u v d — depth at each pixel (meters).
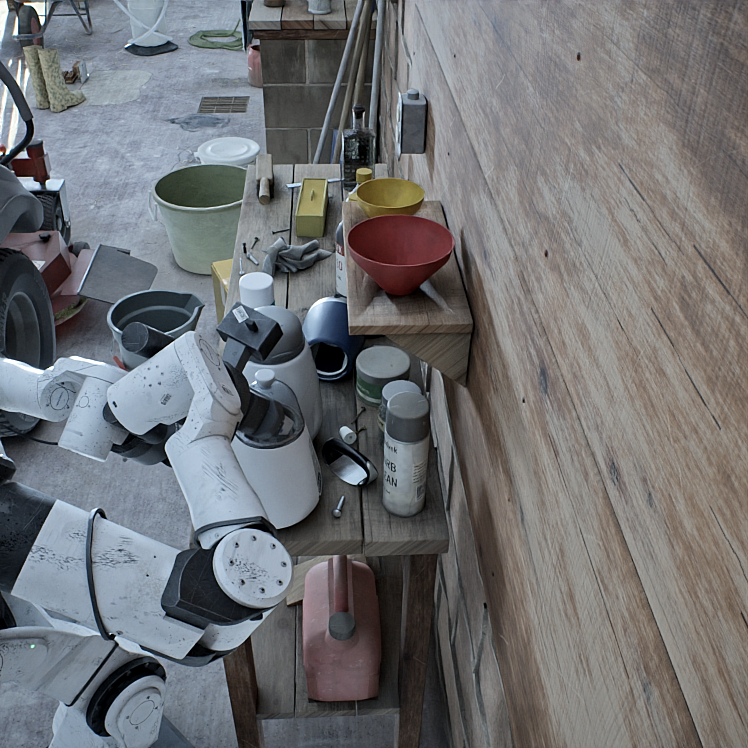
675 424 0.476
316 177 2.270
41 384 1.105
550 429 0.751
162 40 5.944
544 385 0.769
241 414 0.908
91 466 2.554
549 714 0.770
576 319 0.664
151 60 5.813
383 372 1.461
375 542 1.245
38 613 1.129
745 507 0.396
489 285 1.019
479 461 1.114
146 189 4.127
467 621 1.576
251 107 5.075
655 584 0.510
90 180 4.204
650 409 0.514
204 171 3.586
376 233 1.205
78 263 3.156
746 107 0.384
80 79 5.456
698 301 0.443
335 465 1.372
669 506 0.487
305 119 3.693
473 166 1.108
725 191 0.408
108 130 4.749
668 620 0.490
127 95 5.224
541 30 0.744
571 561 0.692
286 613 1.781
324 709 1.603
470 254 1.148
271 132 3.719
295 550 1.251
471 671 1.552
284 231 2.017
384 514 1.287
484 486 1.082
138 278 3.144
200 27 6.511
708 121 0.424
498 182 0.950
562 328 0.705
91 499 2.443
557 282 0.716
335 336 1.477
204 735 1.867
